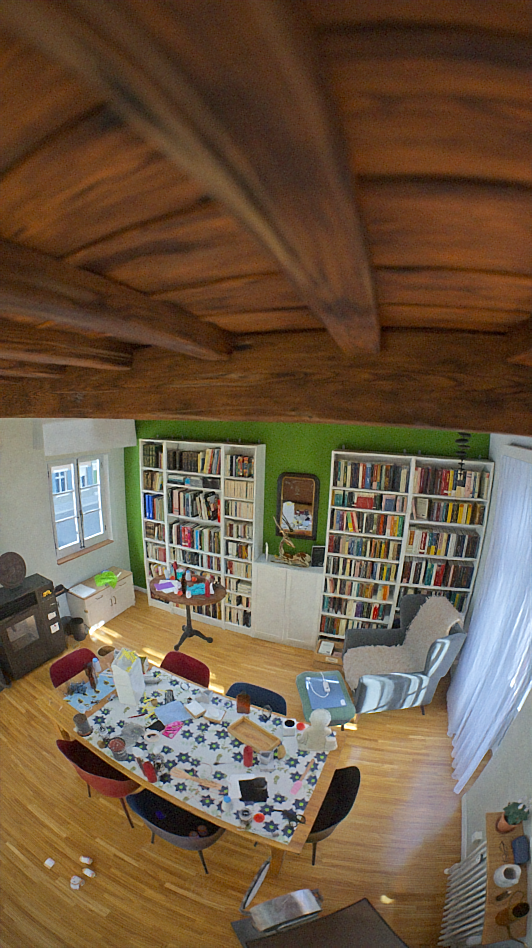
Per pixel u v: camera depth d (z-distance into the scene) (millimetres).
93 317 756
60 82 172
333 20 129
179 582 3781
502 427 1057
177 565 4253
